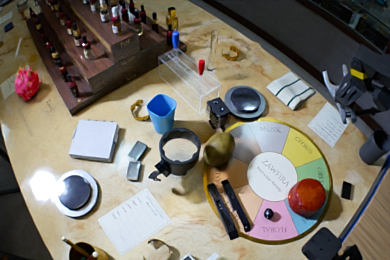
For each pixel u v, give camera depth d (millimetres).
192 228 572
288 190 633
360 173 667
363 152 675
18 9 1065
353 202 617
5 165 1543
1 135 1675
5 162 1555
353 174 665
